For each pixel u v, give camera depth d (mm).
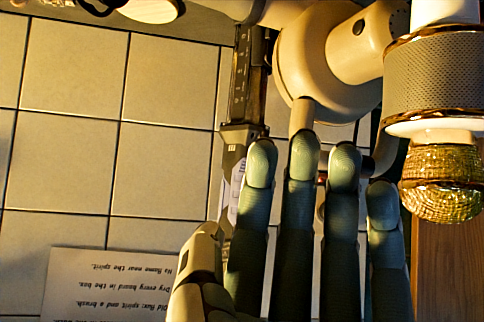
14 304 532
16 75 562
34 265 542
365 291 647
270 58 479
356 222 161
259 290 152
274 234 619
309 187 167
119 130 587
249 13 399
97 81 585
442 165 232
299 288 152
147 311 564
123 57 597
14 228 541
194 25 566
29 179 552
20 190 548
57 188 558
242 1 390
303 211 168
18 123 556
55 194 557
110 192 573
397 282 141
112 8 443
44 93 568
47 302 537
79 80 580
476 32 223
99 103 583
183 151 602
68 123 570
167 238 584
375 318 137
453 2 244
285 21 418
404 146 690
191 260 140
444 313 652
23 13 569
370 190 139
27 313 534
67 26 584
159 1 482
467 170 228
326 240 165
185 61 617
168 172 594
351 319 140
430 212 237
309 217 170
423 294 647
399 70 246
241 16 404
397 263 145
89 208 564
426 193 235
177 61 614
